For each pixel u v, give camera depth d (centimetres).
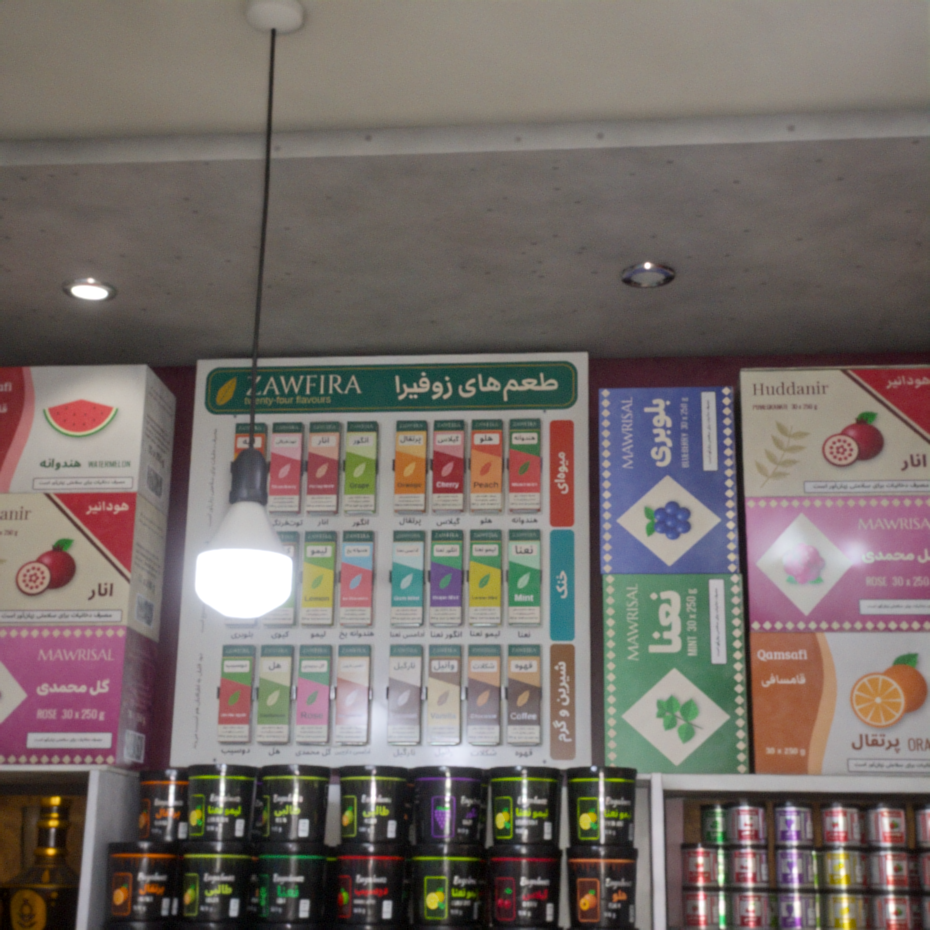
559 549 272.8
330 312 269.0
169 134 215.1
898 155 209.7
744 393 265.9
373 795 238.5
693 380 286.9
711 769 248.9
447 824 236.5
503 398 281.6
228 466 283.2
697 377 287.0
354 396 284.6
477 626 269.5
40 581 260.5
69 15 186.5
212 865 237.6
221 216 231.5
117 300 265.2
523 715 262.8
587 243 239.0
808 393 264.8
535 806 235.9
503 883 233.6
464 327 275.2
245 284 257.2
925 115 205.0
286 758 267.4
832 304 262.2
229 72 198.6
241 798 241.9
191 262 248.6
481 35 189.2
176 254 245.6
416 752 265.5
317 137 213.0
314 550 274.4
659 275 249.9
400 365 285.4
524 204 225.9
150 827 253.1
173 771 254.6
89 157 215.6
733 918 244.5
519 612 267.7
